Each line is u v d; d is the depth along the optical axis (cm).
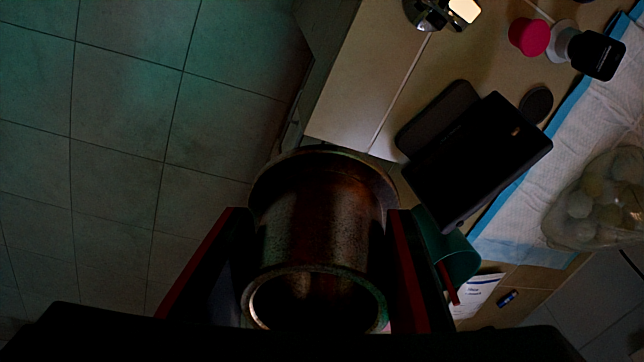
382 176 11.7
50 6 91.8
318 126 34.5
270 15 107.3
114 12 97.7
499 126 30.8
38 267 156.5
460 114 34.4
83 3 93.8
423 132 35.3
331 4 58.4
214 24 106.1
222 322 8.3
